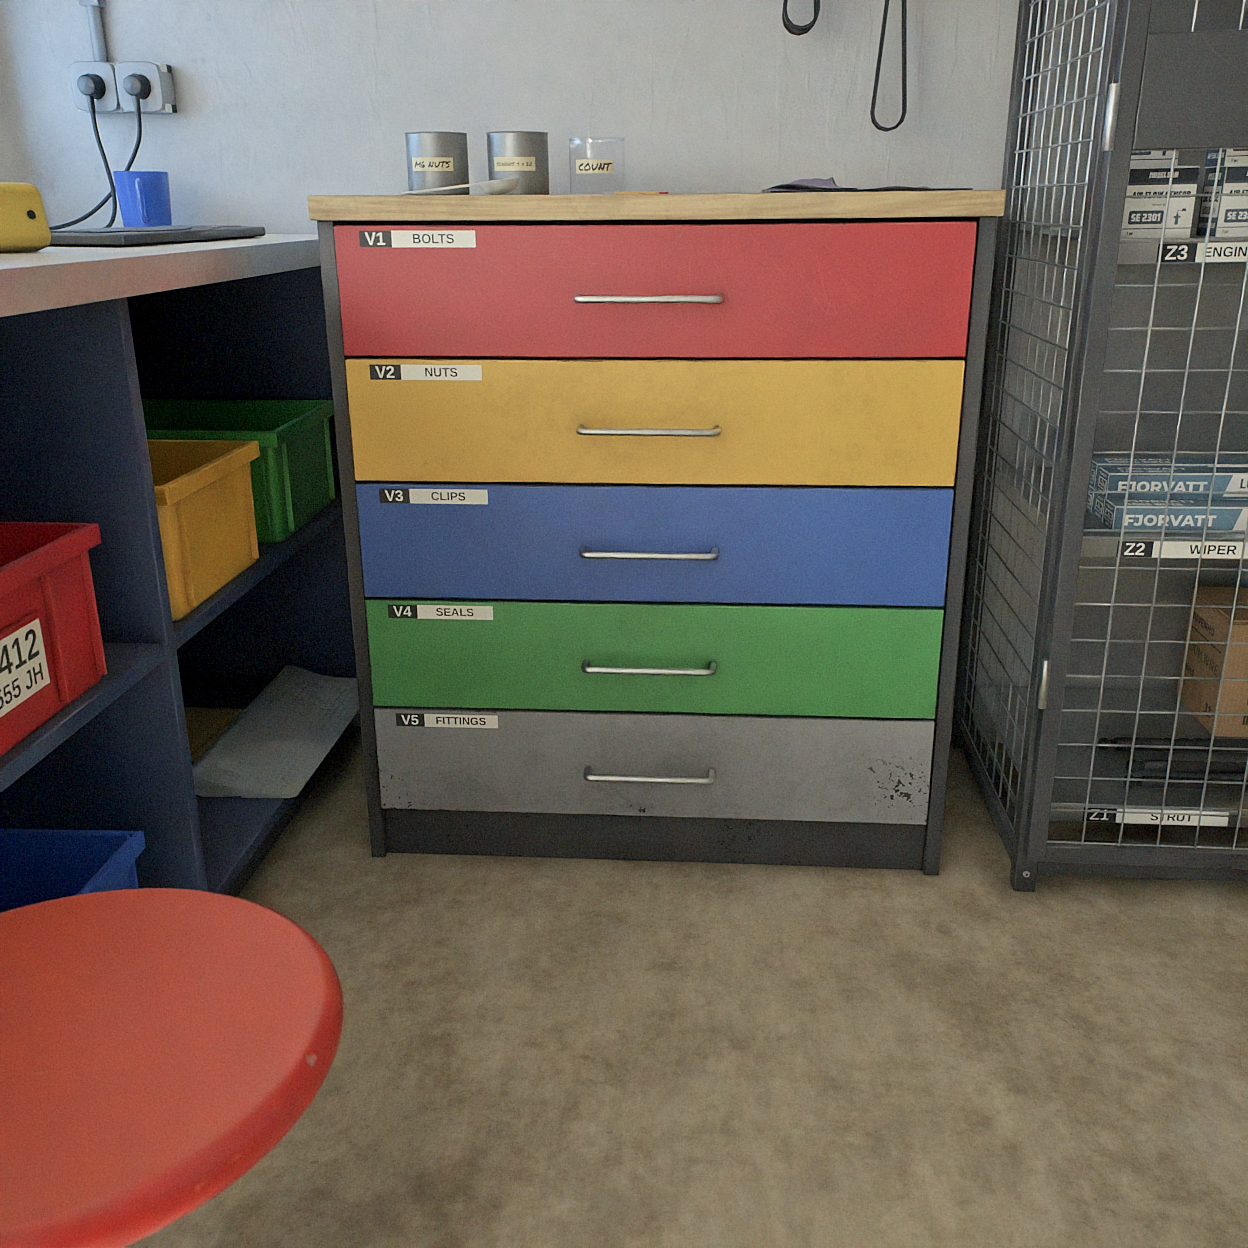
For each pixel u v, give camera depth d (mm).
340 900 1777
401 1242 1200
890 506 1637
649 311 1577
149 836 1517
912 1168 1285
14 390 1345
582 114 1976
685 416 1618
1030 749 1714
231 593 1627
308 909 1755
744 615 1702
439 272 1581
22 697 1154
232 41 1980
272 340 2084
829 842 1840
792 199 1519
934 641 1694
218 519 1605
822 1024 1504
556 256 1564
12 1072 679
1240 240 1467
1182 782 1822
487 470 1662
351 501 1707
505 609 1725
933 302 1548
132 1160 616
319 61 1980
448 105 1986
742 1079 1412
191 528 1524
